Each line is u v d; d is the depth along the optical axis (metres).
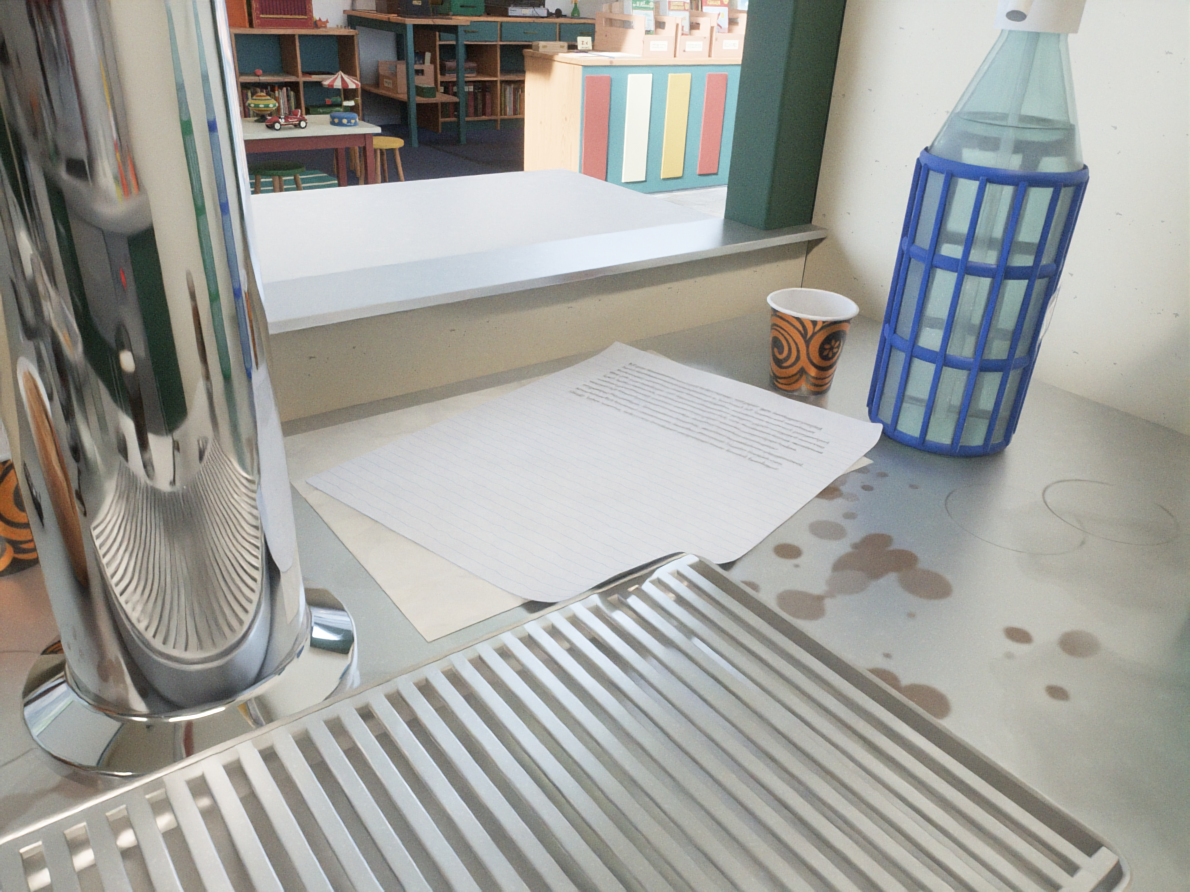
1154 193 0.588
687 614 0.365
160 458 0.271
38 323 0.247
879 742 0.309
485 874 0.278
